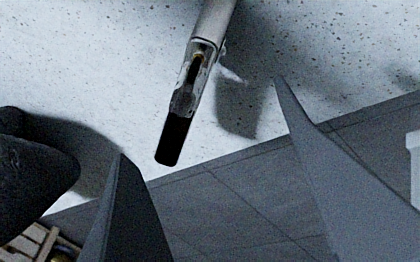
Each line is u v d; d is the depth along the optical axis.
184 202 2.238
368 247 0.103
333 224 0.111
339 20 0.203
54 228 2.853
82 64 0.266
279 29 0.214
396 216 0.104
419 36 0.200
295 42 0.218
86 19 0.238
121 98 0.281
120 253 0.152
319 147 0.128
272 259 2.487
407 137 1.511
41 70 0.279
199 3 0.214
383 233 0.103
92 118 0.304
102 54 0.256
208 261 2.711
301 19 0.207
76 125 0.315
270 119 0.263
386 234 0.103
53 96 0.296
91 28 0.243
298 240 2.256
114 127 0.306
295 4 0.202
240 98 0.256
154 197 2.272
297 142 0.133
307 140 0.131
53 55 0.266
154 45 0.241
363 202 0.110
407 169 1.661
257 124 0.269
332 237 0.109
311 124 0.135
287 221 2.143
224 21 0.192
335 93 0.236
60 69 0.274
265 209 2.108
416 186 1.390
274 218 2.150
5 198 0.276
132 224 0.164
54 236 2.839
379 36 0.204
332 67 0.224
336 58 0.219
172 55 0.243
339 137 1.618
